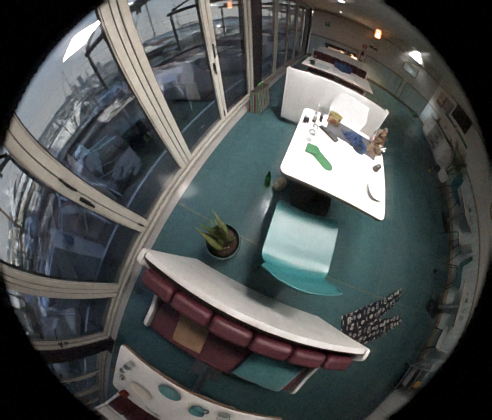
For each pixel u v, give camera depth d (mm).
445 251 1036
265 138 1818
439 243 1126
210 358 696
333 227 941
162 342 1078
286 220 987
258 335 503
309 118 866
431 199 1408
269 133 1847
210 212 1525
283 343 484
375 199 710
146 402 292
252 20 900
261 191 1573
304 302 1194
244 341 475
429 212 1338
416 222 1321
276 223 975
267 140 1805
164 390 378
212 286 682
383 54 1580
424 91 1354
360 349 378
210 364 677
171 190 1579
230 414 324
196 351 711
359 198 718
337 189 741
